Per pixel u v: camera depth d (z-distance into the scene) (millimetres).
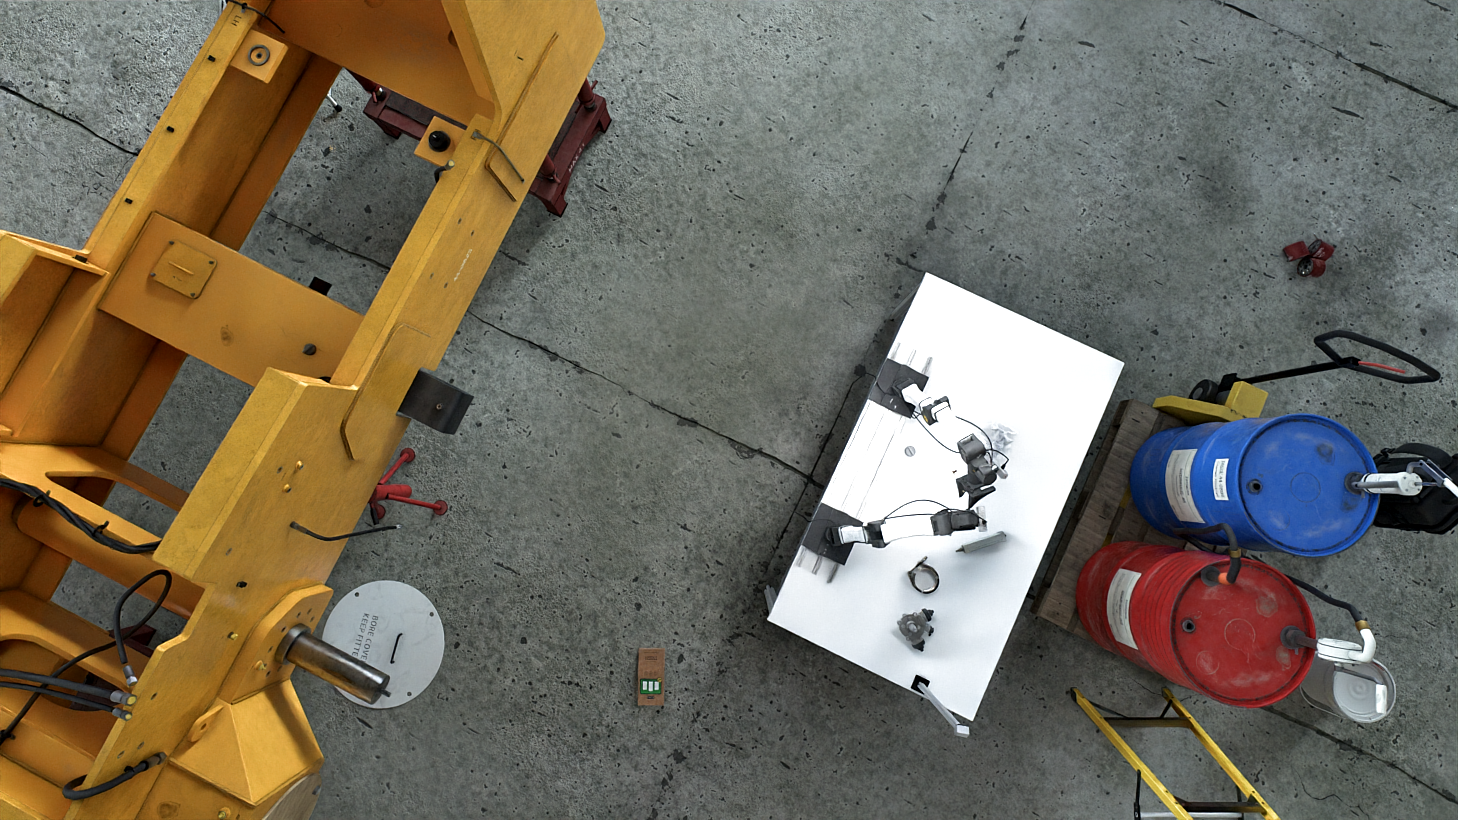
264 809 3041
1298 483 3271
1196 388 4280
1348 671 2905
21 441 3225
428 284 3214
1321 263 4301
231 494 2642
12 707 2821
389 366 3181
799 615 3408
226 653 3025
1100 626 3840
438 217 3140
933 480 3467
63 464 3230
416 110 4266
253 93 3549
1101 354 3521
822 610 3410
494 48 2871
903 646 3390
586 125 4248
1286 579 3213
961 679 3372
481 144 3172
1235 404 3919
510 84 3103
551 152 4232
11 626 3268
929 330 3540
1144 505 4037
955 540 3437
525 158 3492
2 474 2874
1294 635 3165
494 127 3175
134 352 3578
